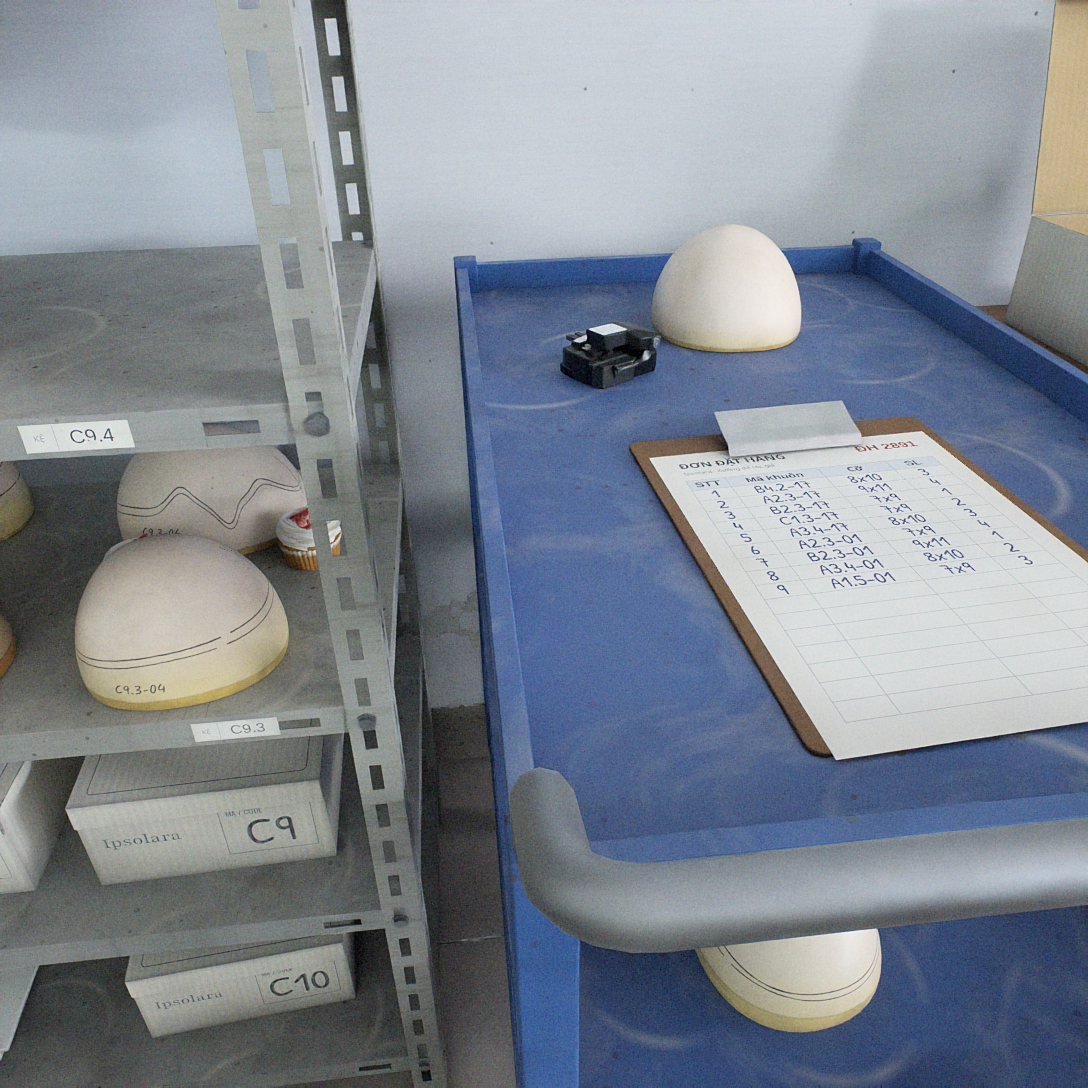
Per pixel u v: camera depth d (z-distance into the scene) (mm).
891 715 414
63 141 991
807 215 1125
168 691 739
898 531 549
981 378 760
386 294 1120
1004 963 673
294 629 842
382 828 832
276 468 963
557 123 1037
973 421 688
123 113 983
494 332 877
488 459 585
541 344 846
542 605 496
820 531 551
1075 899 235
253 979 1048
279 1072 1034
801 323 885
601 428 688
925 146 1097
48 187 1014
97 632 724
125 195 1027
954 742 403
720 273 802
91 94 970
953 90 1066
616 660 455
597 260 993
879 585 501
